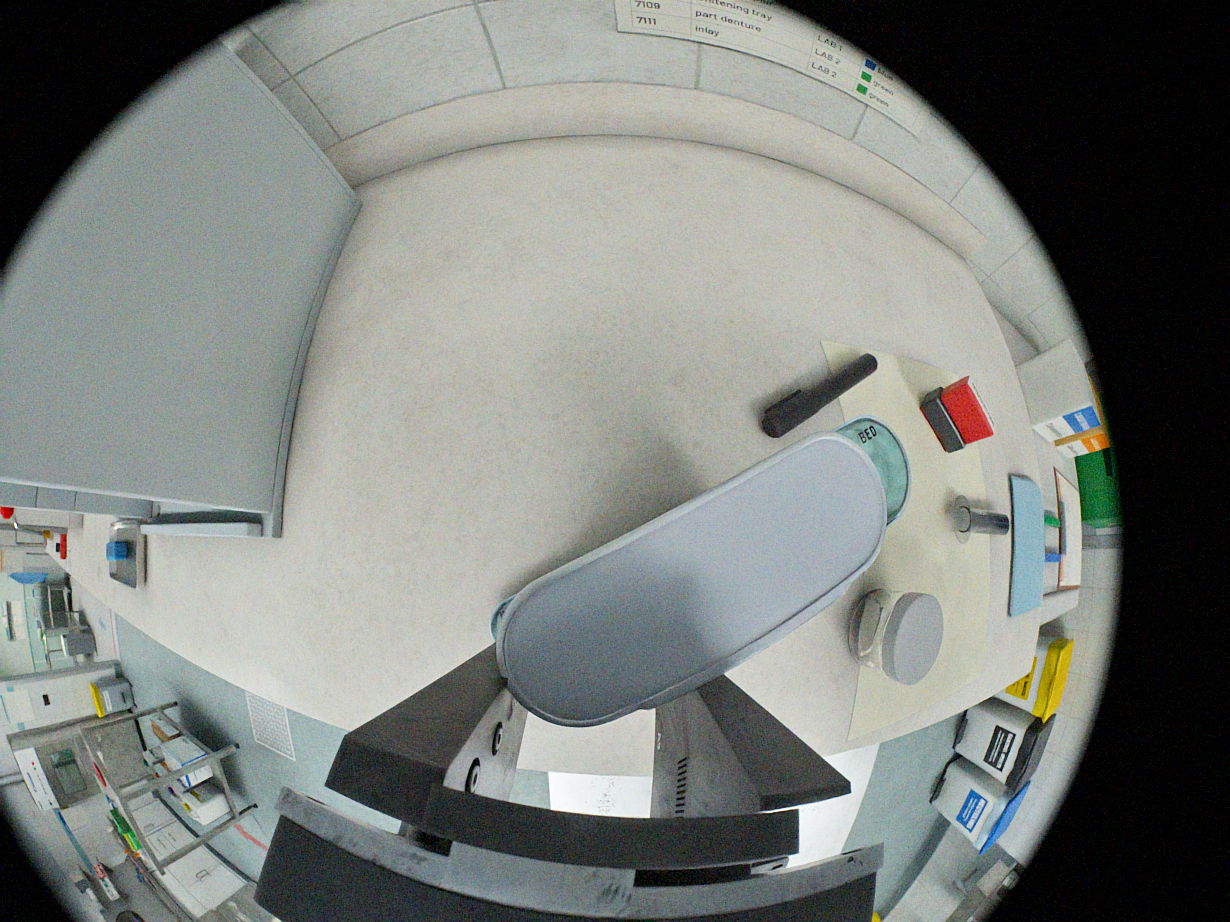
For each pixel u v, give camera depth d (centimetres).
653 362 20.0
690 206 19.4
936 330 14.4
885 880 66.4
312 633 23.9
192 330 13.3
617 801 28.3
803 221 17.2
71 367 5.5
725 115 13.7
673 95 13.2
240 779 140.9
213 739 145.5
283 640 24.5
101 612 199.7
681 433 19.6
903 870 63.0
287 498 24.7
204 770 116.4
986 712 52.9
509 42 8.7
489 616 21.4
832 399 16.5
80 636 189.6
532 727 20.7
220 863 144.9
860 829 80.1
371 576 22.9
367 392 23.6
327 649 23.6
